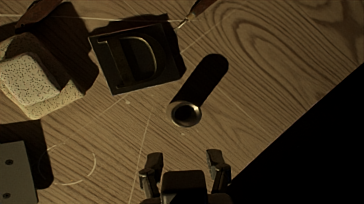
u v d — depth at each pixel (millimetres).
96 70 439
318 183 1405
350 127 1411
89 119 444
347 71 524
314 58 509
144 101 458
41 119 431
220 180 234
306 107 515
